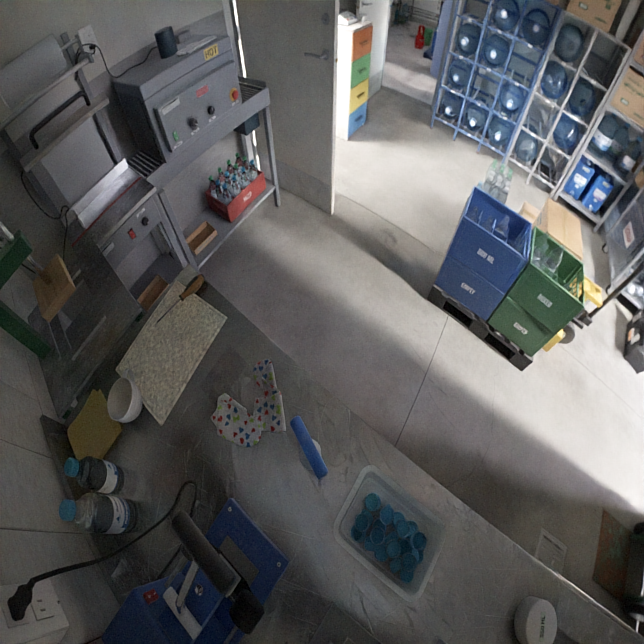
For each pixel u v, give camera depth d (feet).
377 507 1.630
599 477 3.815
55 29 2.370
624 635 1.131
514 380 4.890
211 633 1.191
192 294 2.548
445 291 5.352
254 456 1.913
